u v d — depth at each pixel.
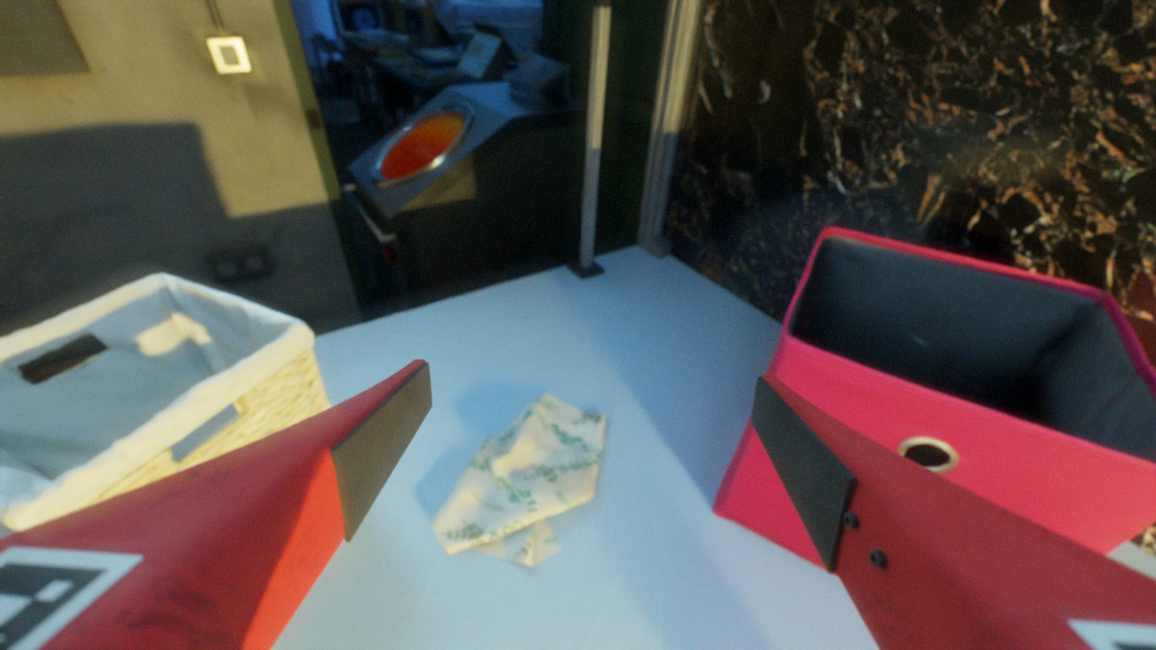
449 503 0.561
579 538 0.548
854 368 0.381
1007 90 0.539
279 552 0.075
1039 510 0.363
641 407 0.716
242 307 0.540
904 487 0.079
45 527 0.065
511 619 0.477
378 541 0.537
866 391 0.385
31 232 1.400
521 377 0.760
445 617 0.477
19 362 0.496
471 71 3.497
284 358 0.493
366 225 2.068
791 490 0.108
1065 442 0.329
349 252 1.937
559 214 1.960
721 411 0.715
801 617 0.487
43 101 1.278
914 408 0.372
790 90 0.750
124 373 0.570
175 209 1.555
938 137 0.606
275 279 1.837
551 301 0.938
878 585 0.076
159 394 0.609
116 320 0.551
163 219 1.552
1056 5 0.489
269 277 1.822
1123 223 0.494
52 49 1.203
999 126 0.554
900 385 0.367
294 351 0.503
